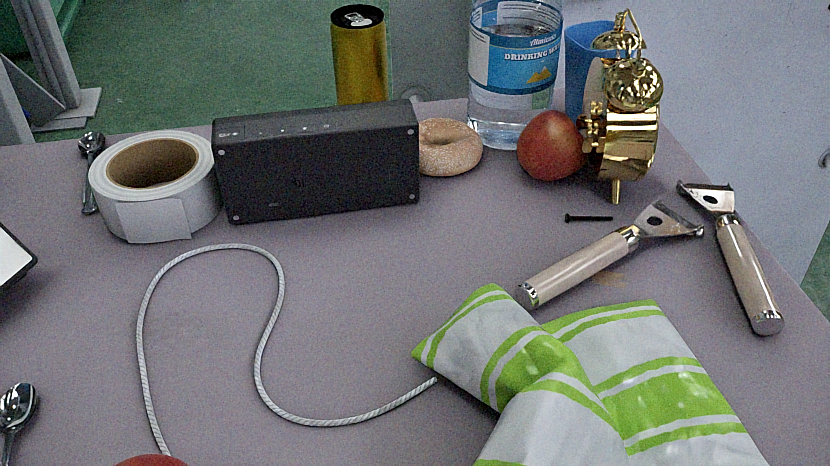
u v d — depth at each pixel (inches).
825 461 18.66
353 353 21.54
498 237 25.48
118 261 24.73
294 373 21.00
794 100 48.43
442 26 76.02
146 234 25.08
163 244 25.38
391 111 25.20
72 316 22.80
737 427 19.05
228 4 115.11
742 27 44.06
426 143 28.21
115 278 24.09
